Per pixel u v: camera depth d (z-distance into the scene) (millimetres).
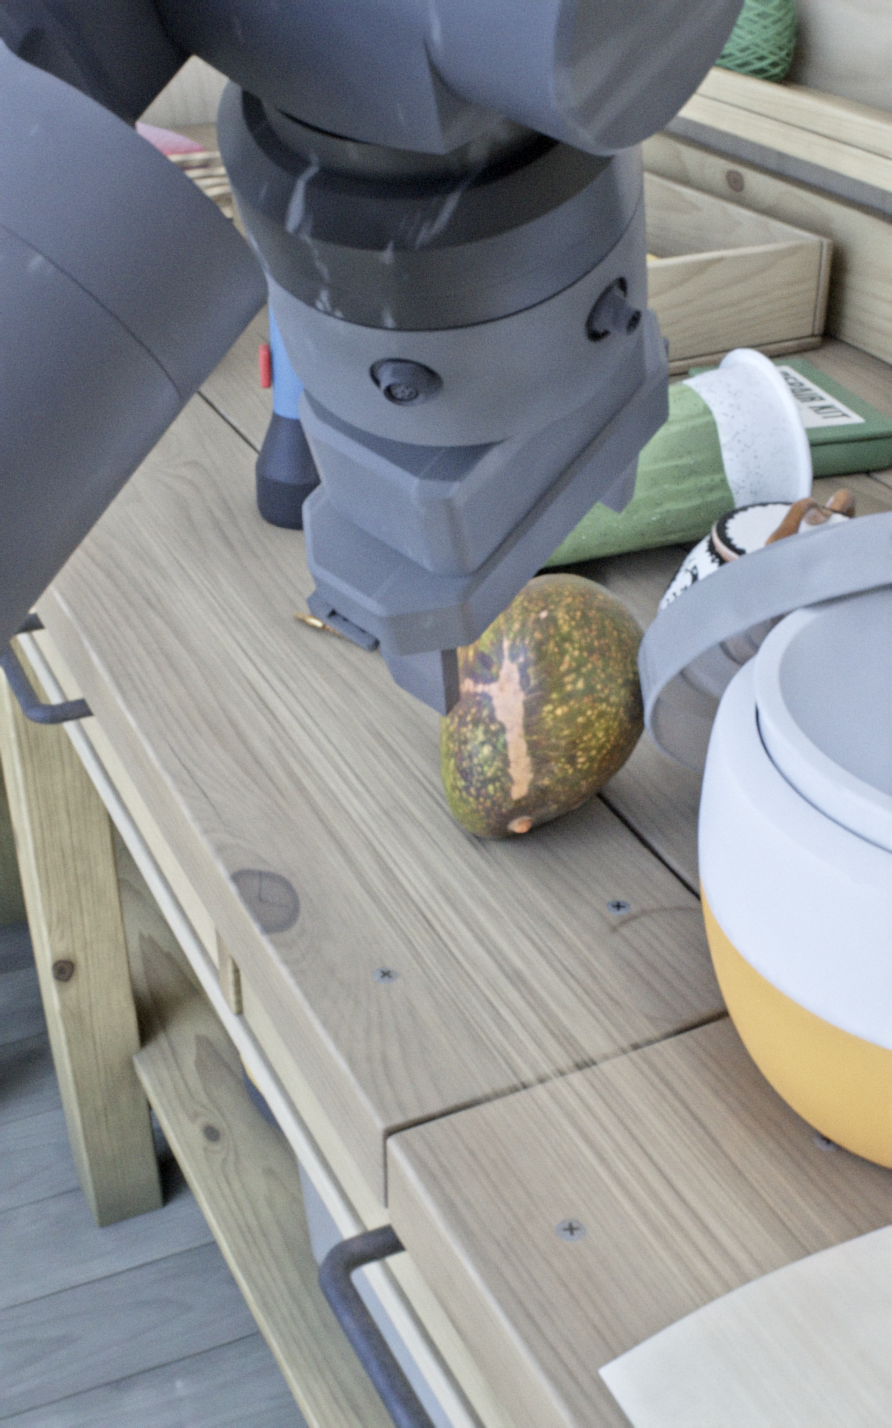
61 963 1361
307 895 560
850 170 888
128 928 1597
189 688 677
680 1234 434
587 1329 407
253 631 718
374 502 404
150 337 246
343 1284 558
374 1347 535
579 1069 494
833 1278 419
